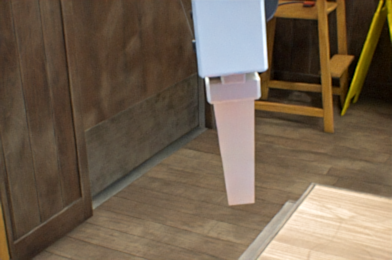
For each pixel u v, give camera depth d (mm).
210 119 2839
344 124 2879
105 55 2147
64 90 1888
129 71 2293
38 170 1840
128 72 2289
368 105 3123
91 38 2063
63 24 1830
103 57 2139
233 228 2015
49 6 1771
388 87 3159
